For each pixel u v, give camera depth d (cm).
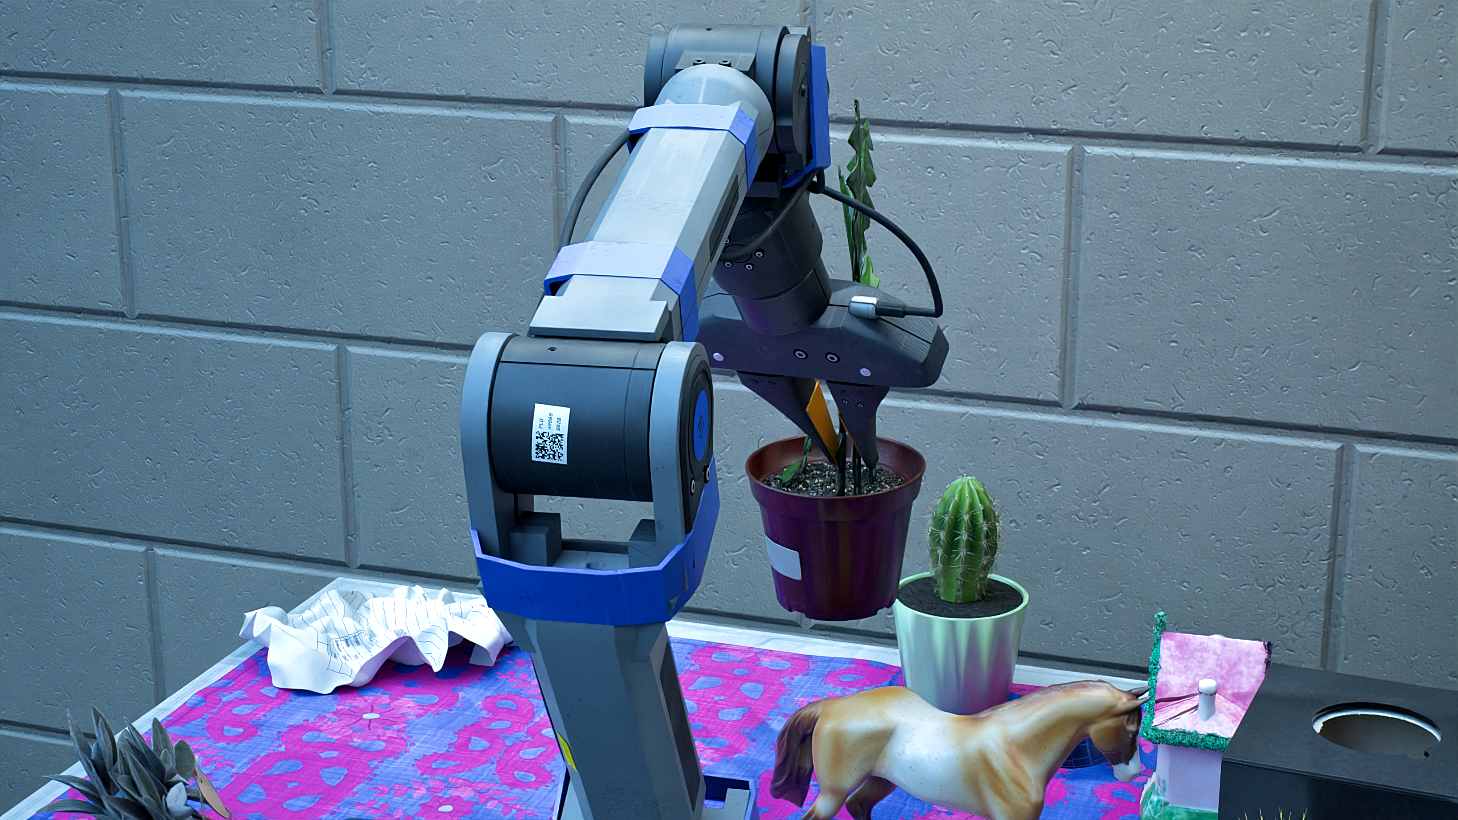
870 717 122.7
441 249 185.9
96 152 194.7
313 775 143.8
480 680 157.8
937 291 113.9
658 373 83.1
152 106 191.6
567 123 179.1
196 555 202.5
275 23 185.5
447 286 186.6
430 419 190.6
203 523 201.3
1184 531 170.9
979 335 172.2
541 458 83.9
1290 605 169.6
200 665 205.7
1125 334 168.4
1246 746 116.4
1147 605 173.5
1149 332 167.7
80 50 192.5
